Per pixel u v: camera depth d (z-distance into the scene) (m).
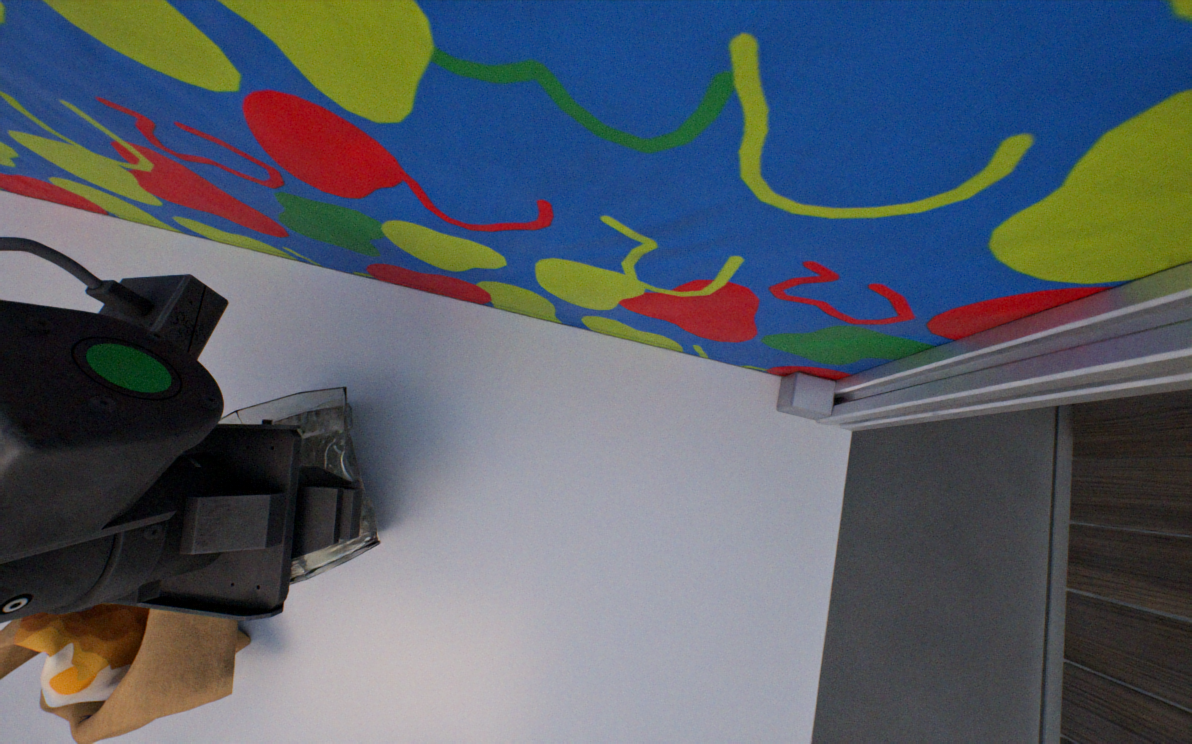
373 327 0.370
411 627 0.328
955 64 0.103
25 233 0.382
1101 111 0.106
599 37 0.118
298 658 0.323
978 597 1.080
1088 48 0.094
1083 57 0.096
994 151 0.123
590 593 0.334
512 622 0.329
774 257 0.200
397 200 0.233
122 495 0.157
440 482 0.347
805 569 0.339
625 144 0.154
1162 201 0.125
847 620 1.066
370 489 0.346
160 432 0.151
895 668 1.048
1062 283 0.169
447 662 0.324
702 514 0.346
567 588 0.334
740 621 0.332
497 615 0.330
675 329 0.321
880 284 0.200
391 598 0.331
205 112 0.197
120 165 0.276
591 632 0.329
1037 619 1.072
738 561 0.340
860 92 0.115
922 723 1.027
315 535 0.237
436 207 0.230
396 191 0.224
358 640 0.326
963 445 1.148
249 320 0.370
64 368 0.142
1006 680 1.046
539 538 0.341
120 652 0.292
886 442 1.147
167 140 0.230
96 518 0.156
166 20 0.149
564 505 0.345
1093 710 0.943
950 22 0.095
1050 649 1.060
